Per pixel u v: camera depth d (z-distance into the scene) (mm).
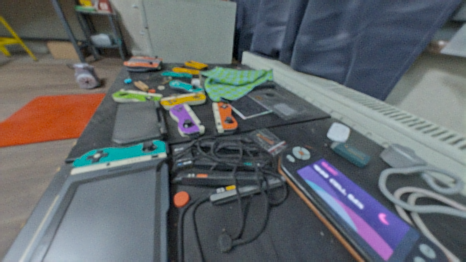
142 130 240
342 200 179
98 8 1863
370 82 400
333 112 399
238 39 932
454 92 308
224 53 800
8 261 122
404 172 224
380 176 229
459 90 302
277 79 585
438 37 373
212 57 789
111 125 272
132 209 150
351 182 202
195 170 212
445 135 272
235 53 991
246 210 174
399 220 166
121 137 222
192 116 298
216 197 171
